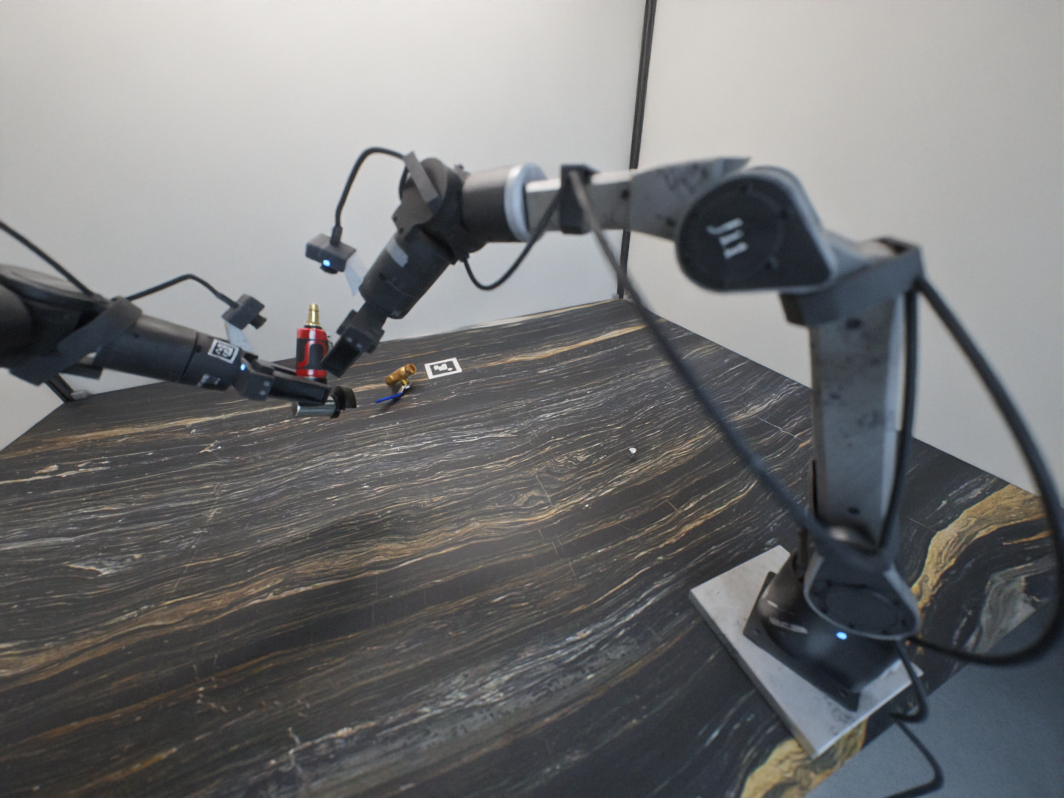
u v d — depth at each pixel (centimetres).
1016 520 46.7
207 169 73.4
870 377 20.2
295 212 82.1
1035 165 43.5
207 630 39.5
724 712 31.8
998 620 37.1
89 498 57.1
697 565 43.3
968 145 47.8
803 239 17.4
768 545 45.1
